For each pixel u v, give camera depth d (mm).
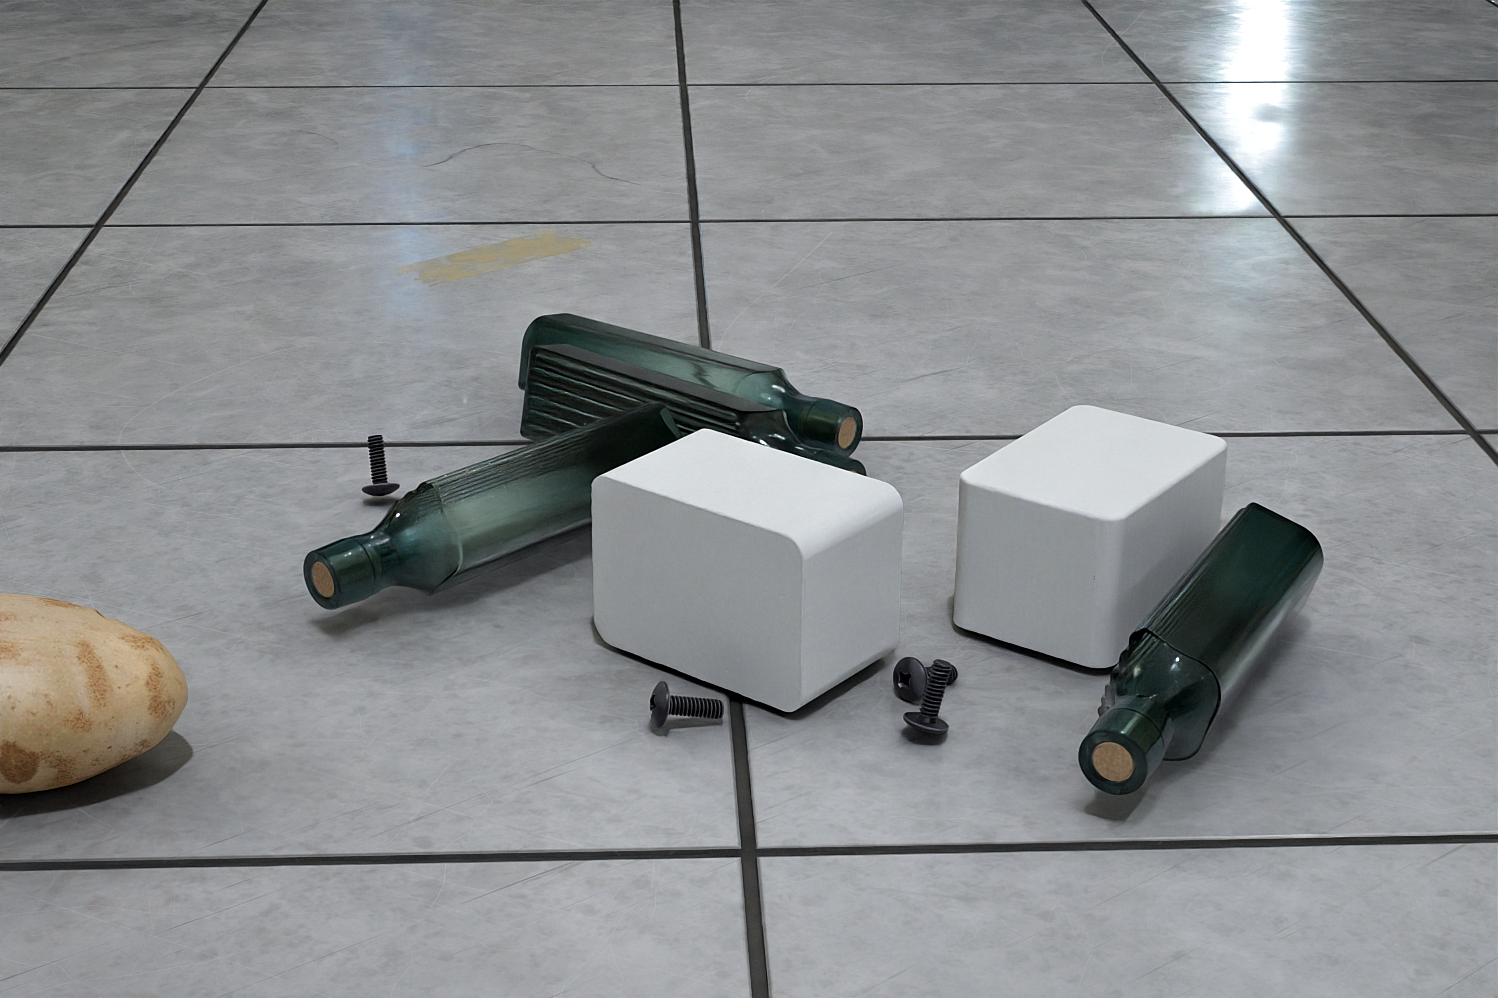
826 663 708
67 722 640
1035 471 746
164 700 658
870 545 711
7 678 636
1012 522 734
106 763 654
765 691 710
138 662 656
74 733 642
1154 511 732
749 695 715
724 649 716
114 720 648
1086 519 717
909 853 642
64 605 665
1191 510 757
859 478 724
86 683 644
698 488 716
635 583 732
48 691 639
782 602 694
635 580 731
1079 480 740
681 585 719
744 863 637
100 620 663
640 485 718
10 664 638
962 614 757
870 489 716
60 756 643
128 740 653
